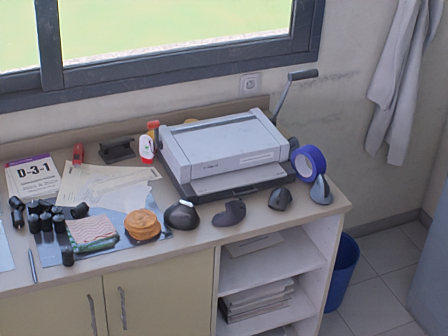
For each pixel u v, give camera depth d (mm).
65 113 2169
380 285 2977
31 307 1772
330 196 2034
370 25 2492
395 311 2849
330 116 2685
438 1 2458
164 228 1910
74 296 1816
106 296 1868
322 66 2513
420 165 3128
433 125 2997
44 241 1832
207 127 2166
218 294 2092
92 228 1861
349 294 2925
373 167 2986
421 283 2683
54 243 1829
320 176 2044
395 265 3090
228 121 2188
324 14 2373
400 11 2429
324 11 2365
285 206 1999
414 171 3135
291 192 2085
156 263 1874
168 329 2072
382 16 2490
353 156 2885
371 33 2518
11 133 2124
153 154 2146
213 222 1929
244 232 1920
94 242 1820
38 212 1898
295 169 2144
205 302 2068
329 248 2212
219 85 2366
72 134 2196
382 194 3131
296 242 2308
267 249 2271
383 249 3179
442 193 2445
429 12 2514
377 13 2472
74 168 2106
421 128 2972
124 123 2258
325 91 2594
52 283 1725
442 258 2518
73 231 1837
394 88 2553
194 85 2322
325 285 2293
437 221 2507
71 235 1833
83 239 1820
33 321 1807
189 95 2338
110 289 1858
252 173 2079
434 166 3171
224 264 2200
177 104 2339
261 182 2061
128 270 1844
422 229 3316
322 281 2308
